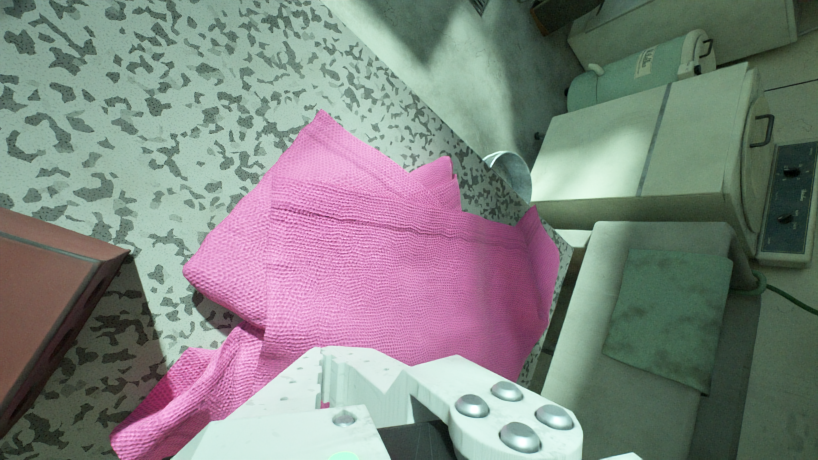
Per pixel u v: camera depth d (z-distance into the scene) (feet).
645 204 3.710
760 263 3.804
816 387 3.216
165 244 0.527
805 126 4.292
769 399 3.399
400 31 4.058
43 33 0.441
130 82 0.494
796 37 4.617
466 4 4.669
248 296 0.536
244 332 0.563
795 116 4.427
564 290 5.682
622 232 3.490
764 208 3.761
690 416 2.446
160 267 0.524
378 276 0.684
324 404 0.652
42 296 0.337
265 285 0.553
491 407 0.187
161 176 0.520
